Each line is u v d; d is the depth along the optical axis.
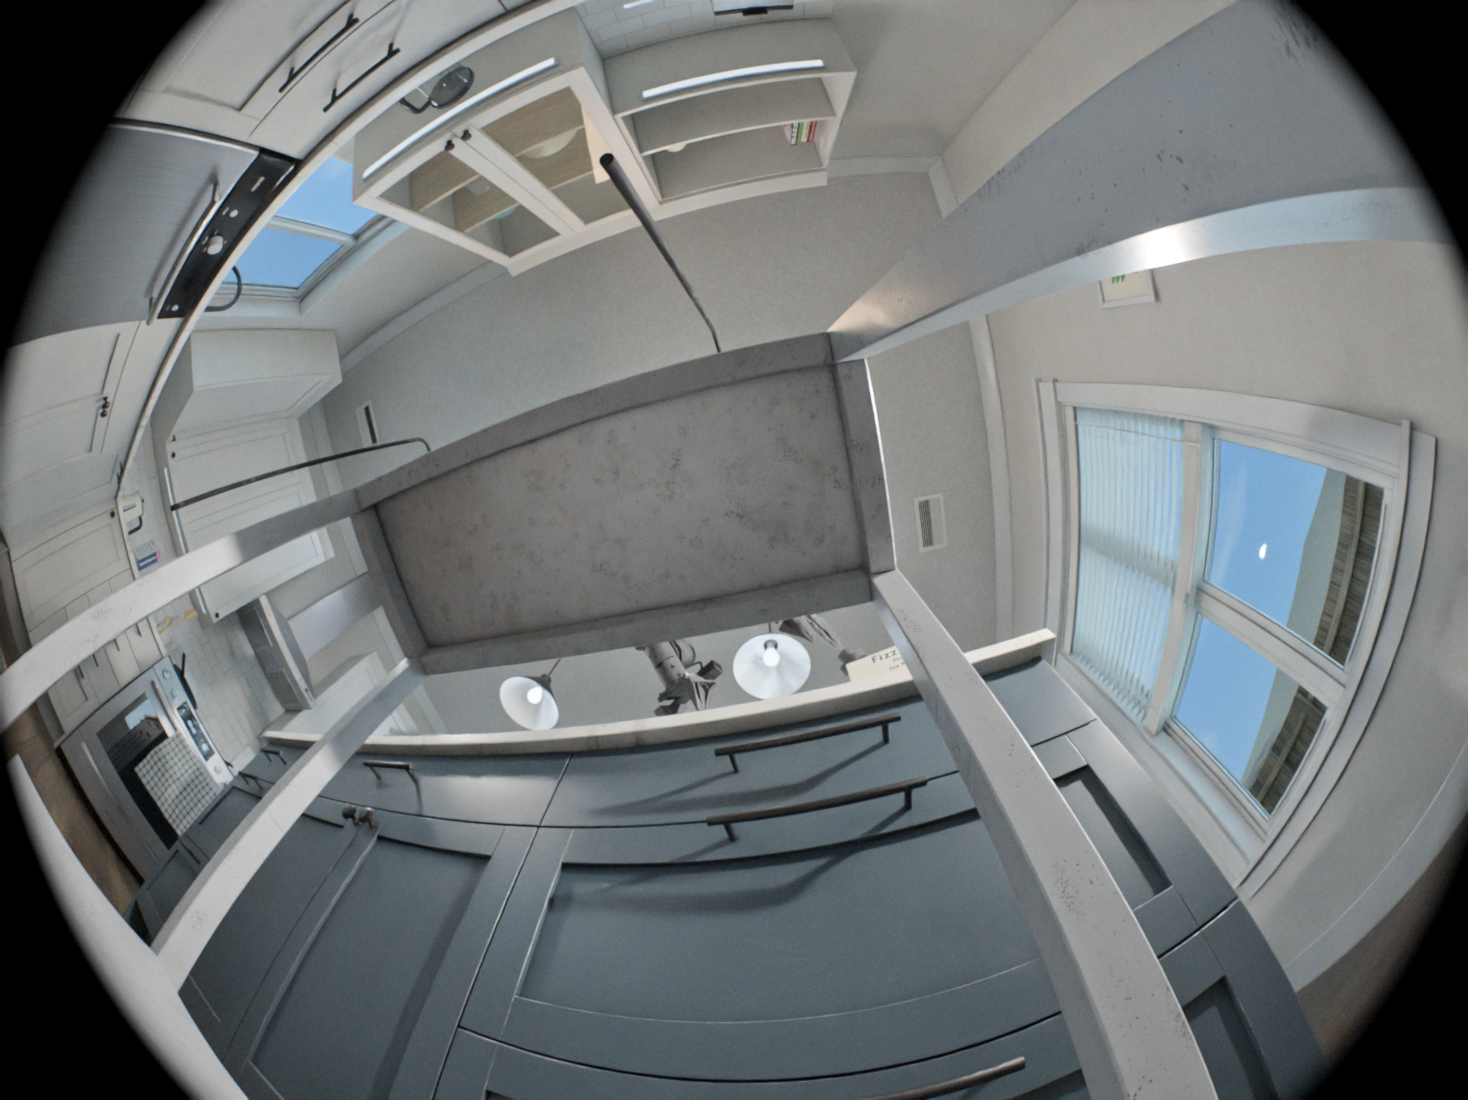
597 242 2.173
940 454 2.575
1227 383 0.769
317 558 2.159
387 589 0.563
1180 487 1.137
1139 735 1.452
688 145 1.520
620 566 0.583
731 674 3.087
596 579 0.590
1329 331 0.317
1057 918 0.130
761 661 1.720
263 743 1.505
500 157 0.901
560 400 0.478
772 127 1.483
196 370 0.819
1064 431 1.806
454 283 2.133
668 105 1.132
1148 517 1.354
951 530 2.730
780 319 2.341
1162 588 1.314
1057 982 0.114
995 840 0.211
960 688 0.311
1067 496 1.915
